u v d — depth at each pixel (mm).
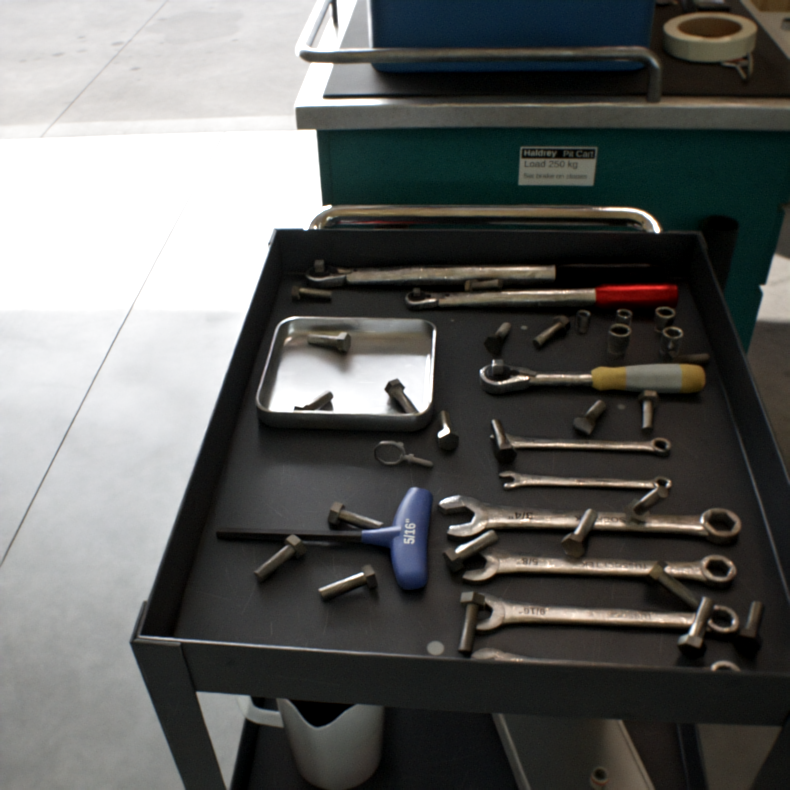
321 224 1017
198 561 701
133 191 3051
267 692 602
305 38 1037
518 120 1011
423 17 1034
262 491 756
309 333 919
